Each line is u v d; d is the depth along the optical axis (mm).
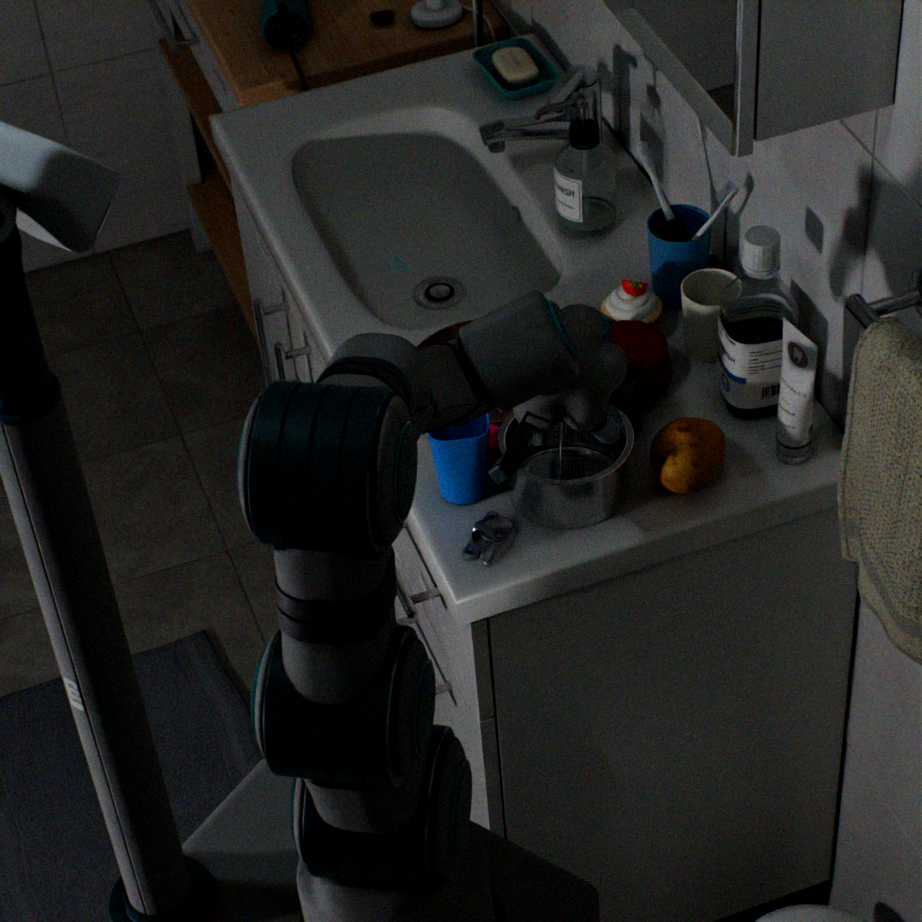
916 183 1842
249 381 3578
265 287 2712
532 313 1655
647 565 2076
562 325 1663
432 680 1386
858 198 1965
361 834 1484
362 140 2649
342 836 1487
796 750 2389
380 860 1490
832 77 1792
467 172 2667
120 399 3564
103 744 1519
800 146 2058
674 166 2414
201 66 3126
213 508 3351
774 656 2257
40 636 3167
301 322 2509
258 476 1247
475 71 2699
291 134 2618
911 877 2344
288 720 1339
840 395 2141
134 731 1523
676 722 2270
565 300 2339
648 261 2382
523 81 2643
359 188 2678
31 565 1400
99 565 1413
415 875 1494
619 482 2064
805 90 1791
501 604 2034
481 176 2637
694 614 2160
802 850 2533
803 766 2416
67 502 1357
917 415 1769
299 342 2569
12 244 1235
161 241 3892
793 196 2110
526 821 2288
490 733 2165
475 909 1573
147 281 3804
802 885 2586
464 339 1671
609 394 1820
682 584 2121
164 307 3745
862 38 1776
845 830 2509
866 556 1962
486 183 2627
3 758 2983
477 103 2644
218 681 3056
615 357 1817
